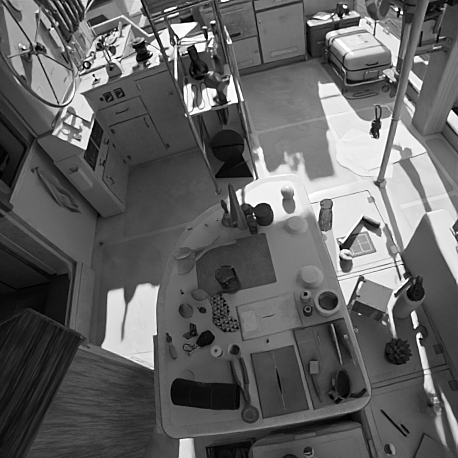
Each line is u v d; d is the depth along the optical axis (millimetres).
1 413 842
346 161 2404
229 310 1214
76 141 2006
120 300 2186
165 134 2721
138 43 2169
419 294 1079
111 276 2323
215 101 1936
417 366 1148
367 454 1024
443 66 1850
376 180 1689
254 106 3081
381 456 1008
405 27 1711
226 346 1138
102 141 2504
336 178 2339
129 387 1239
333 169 2395
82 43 2884
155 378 1157
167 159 2922
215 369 1098
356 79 2785
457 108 3532
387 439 1033
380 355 1213
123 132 2630
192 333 1195
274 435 1282
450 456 949
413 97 2615
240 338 1143
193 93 2057
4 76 1529
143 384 1345
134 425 1313
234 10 2784
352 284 1419
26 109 1727
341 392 951
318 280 1186
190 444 1558
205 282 1306
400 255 1434
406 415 1060
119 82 2239
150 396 1422
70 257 2112
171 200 2610
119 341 2008
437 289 1135
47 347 941
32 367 911
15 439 789
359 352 1012
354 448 1044
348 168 2366
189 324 1220
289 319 1139
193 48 1944
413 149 2314
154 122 2610
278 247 1320
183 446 1558
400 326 1255
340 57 2798
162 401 1070
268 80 3307
